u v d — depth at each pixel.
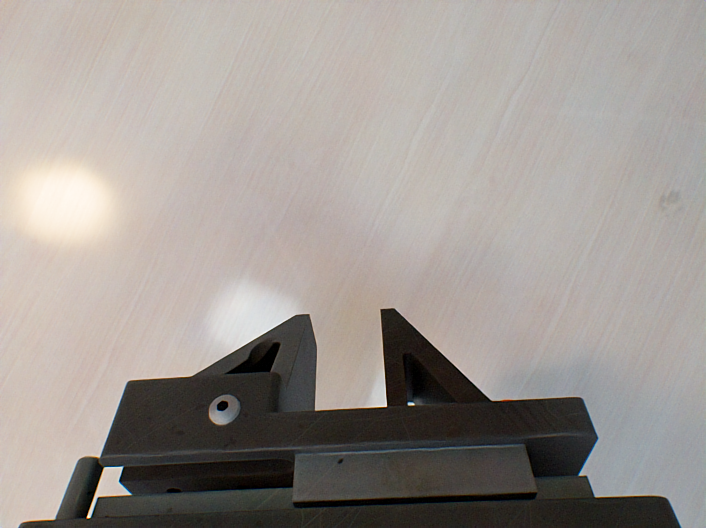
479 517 0.076
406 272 0.292
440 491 0.082
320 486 0.084
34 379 0.291
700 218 0.293
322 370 0.291
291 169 0.293
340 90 0.294
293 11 0.295
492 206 0.293
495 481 0.082
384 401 0.291
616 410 0.291
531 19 0.295
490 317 0.292
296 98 0.294
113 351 0.291
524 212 0.293
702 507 0.289
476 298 0.292
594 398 0.291
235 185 0.293
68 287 0.292
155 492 0.100
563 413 0.086
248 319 0.292
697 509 0.289
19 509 0.289
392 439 0.086
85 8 0.295
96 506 0.091
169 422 0.093
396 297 0.292
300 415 0.091
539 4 0.295
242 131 0.294
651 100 0.294
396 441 0.086
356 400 0.291
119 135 0.294
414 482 0.083
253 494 0.090
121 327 0.291
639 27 0.295
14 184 0.293
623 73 0.295
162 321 0.292
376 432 0.087
